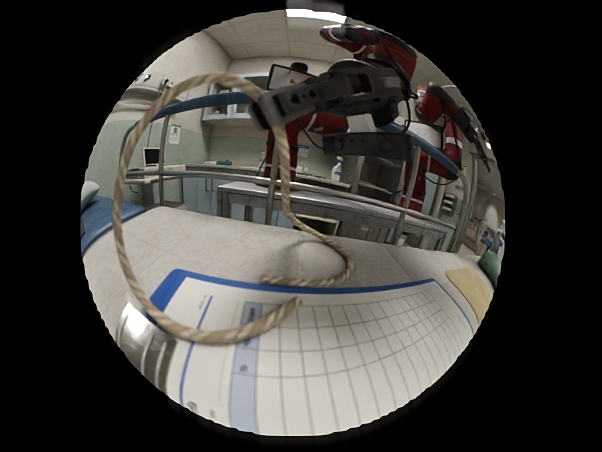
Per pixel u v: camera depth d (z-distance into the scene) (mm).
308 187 270
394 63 81
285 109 64
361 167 1153
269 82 409
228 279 110
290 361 57
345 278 132
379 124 160
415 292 115
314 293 112
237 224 216
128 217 174
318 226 2024
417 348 53
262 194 440
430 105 206
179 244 140
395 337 69
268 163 549
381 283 136
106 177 360
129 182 463
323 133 500
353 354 61
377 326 81
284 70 396
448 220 1685
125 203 208
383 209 572
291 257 163
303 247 188
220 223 209
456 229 287
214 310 78
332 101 79
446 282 132
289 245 187
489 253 123
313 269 148
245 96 202
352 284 132
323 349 66
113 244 87
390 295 113
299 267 148
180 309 69
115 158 403
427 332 64
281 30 563
